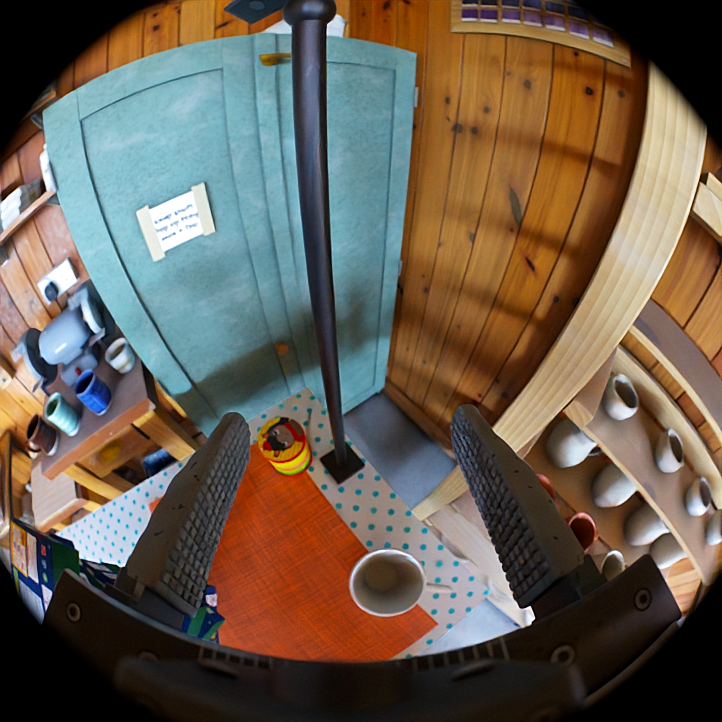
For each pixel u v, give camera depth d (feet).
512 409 0.864
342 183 1.886
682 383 0.637
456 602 1.046
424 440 4.446
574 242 1.455
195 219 1.354
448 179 2.023
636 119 0.523
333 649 0.872
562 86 0.774
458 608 1.020
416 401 4.377
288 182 1.598
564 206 1.372
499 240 1.982
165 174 1.054
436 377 3.652
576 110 0.836
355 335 3.311
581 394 0.644
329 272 0.603
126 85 0.470
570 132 0.989
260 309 2.193
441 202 2.224
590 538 1.108
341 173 1.816
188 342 1.892
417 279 3.037
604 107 0.656
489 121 1.391
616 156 0.831
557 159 1.200
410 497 3.834
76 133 0.451
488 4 0.504
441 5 0.731
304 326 2.627
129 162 0.844
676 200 0.194
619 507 1.415
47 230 1.179
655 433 1.147
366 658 0.837
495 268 2.160
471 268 2.373
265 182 1.470
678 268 0.822
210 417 2.495
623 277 0.389
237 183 1.383
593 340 0.521
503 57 0.892
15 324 1.237
